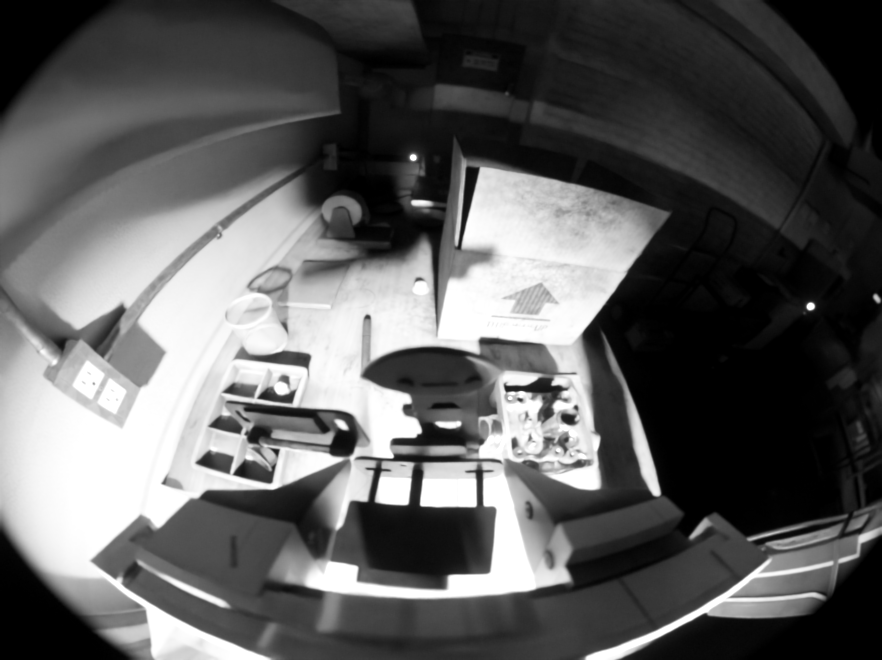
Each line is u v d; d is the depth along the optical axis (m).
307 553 0.055
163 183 0.233
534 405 0.358
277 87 0.106
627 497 0.065
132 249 0.215
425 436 0.111
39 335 0.086
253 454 0.296
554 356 0.508
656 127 0.988
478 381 0.082
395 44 0.458
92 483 0.116
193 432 0.308
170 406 0.297
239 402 0.095
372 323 0.518
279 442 0.098
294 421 0.092
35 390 0.078
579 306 0.437
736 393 1.524
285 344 0.452
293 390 0.392
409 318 0.538
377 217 0.848
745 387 1.575
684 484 1.028
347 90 0.748
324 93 0.166
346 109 0.814
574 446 0.325
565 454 0.295
